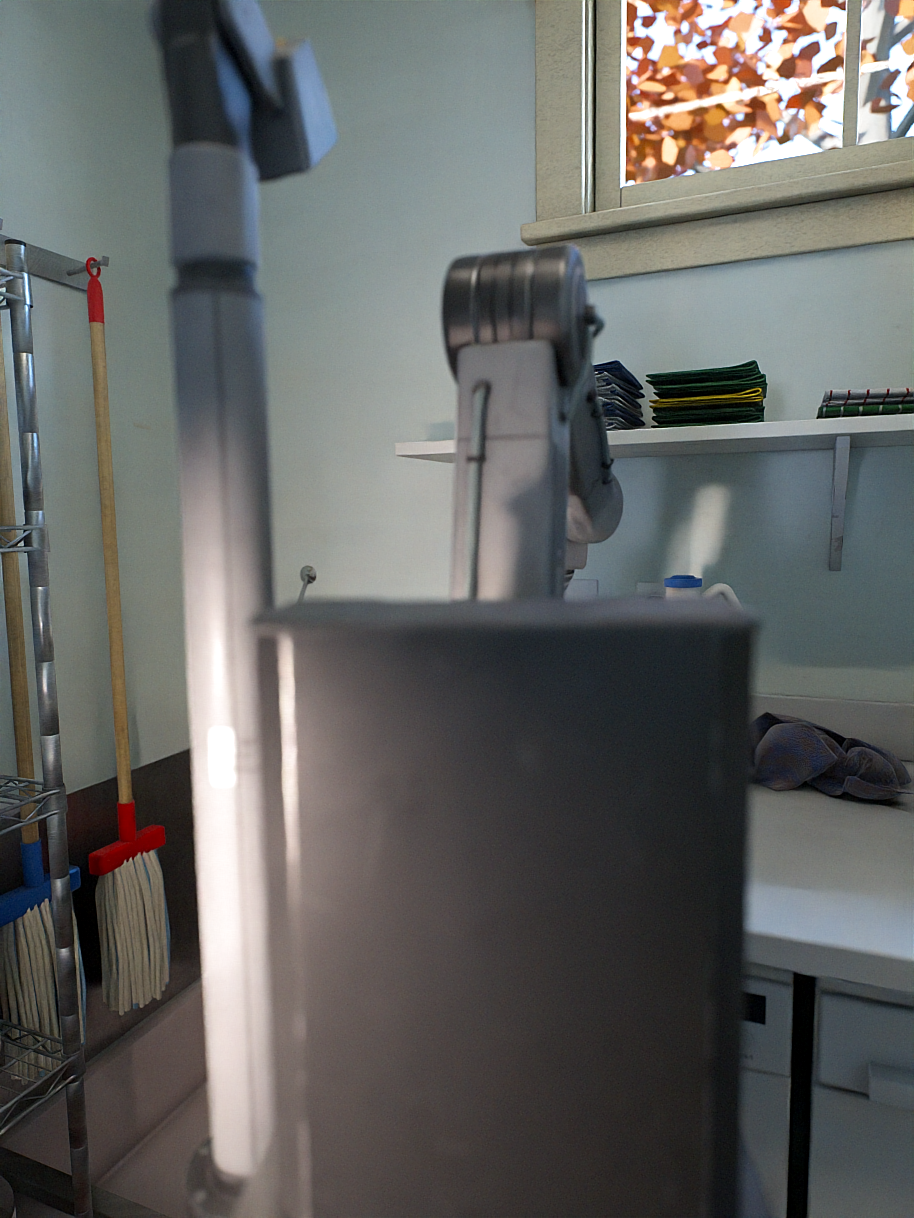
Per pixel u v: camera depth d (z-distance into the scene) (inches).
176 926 71.60
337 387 64.37
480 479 22.79
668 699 12.91
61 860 45.07
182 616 71.38
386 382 62.64
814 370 50.90
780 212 50.16
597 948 13.44
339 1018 13.90
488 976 13.63
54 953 55.11
